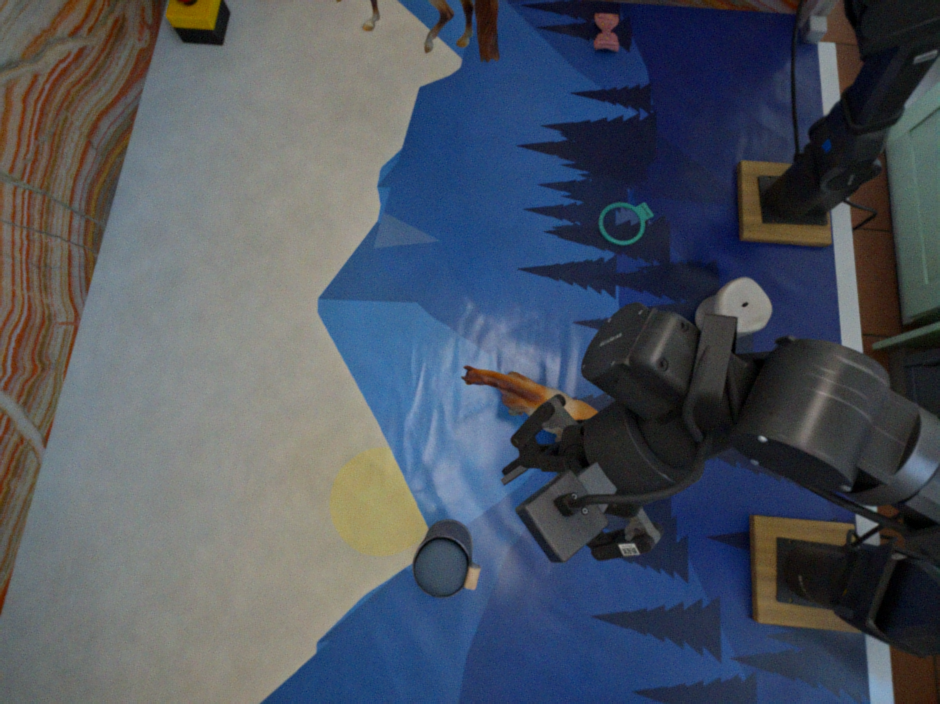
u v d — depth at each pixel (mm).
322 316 754
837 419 235
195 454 709
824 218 765
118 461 708
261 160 814
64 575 675
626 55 855
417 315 753
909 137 1440
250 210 794
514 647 652
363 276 768
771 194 758
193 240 783
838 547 660
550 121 827
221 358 740
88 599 668
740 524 684
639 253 774
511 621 659
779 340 269
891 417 242
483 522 687
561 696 639
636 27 867
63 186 705
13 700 642
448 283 764
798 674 643
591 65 851
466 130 824
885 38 426
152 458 708
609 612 660
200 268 772
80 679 646
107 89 768
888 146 1595
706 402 279
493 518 688
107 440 714
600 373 309
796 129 697
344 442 712
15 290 646
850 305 756
